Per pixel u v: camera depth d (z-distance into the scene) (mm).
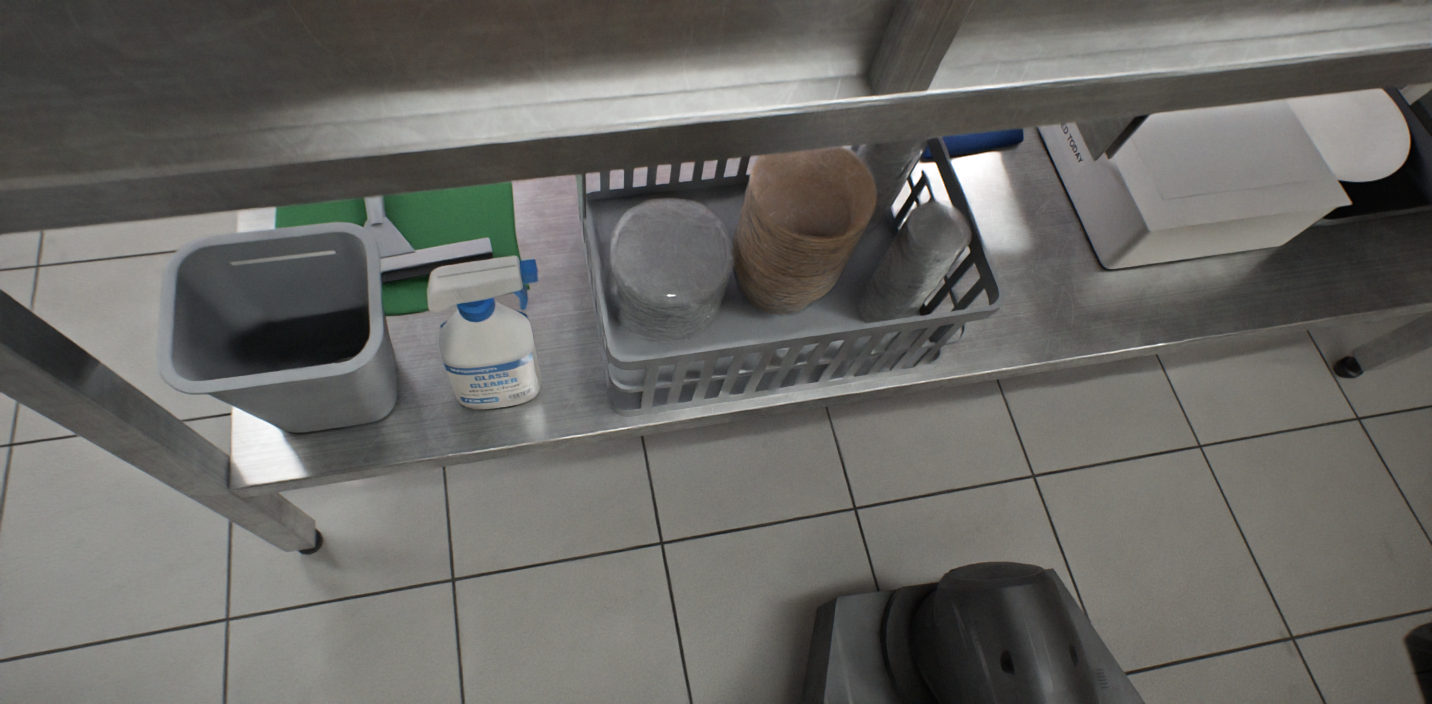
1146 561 1262
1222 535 1290
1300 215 1018
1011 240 1071
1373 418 1402
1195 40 464
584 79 400
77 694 1071
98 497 1177
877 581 1216
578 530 1213
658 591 1185
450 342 788
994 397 1361
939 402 1349
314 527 1130
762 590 1197
